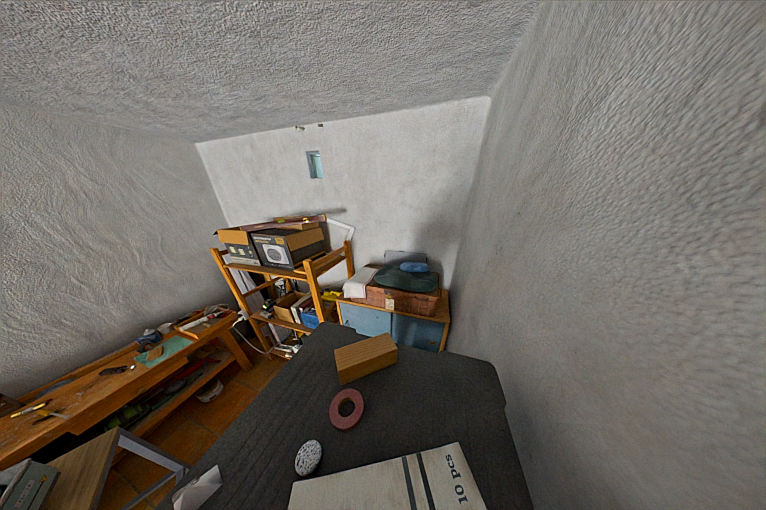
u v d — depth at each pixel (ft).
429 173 3.363
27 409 2.849
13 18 1.451
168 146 4.330
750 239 0.315
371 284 3.598
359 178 3.851
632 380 0.457
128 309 4.184
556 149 0.895
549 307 0.796
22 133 2.833
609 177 0.608
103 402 3.086
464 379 0.980
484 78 2.234
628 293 0.498
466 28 1.556
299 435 0.757
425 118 2.981
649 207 0.482
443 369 1.037
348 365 0.910
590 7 0.843
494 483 0.625
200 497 0.589
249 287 6.020
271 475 0.648
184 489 0.555
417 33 1.613
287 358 5.581
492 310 1.466
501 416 0.815
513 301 1.139
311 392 0.921
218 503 0.591
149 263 4.404
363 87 2.387
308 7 1.372
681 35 0.471
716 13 0.412
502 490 0.612
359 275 3.977
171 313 4.904
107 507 3.207
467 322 2.188
